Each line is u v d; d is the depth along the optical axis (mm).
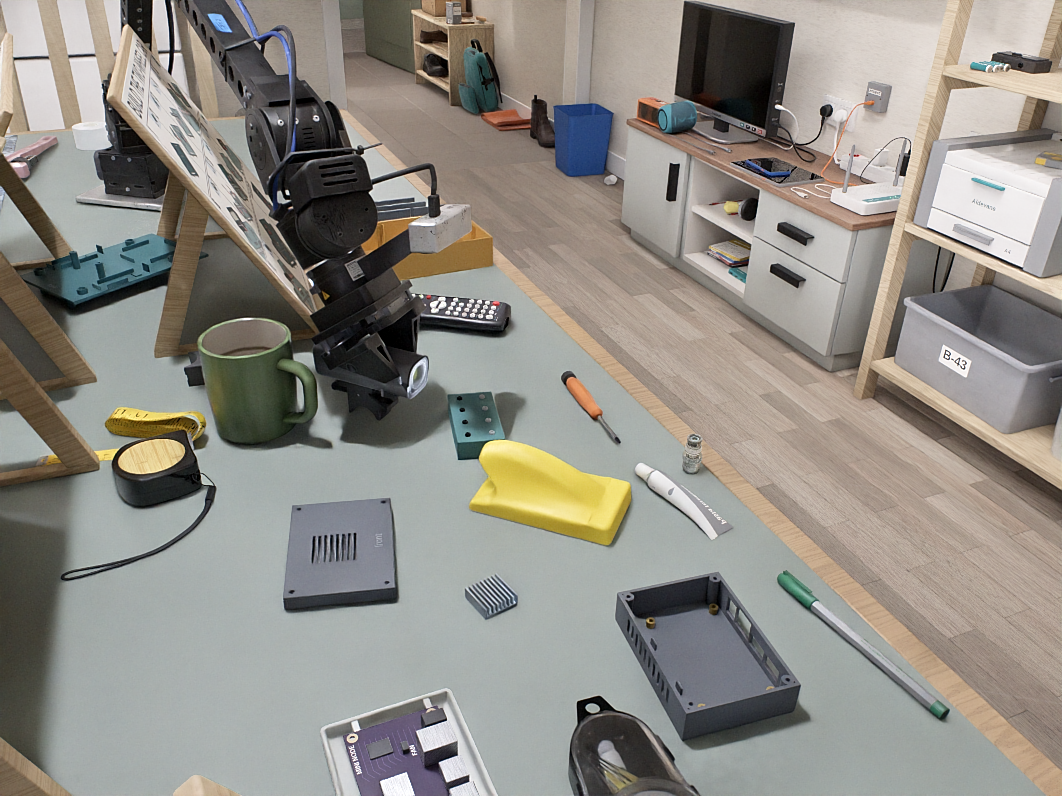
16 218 1339
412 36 5979
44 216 1153
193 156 957
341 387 869
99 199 1388
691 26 3045
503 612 646
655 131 3061
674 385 2445
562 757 541
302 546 685
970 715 575
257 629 627
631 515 748
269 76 814
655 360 2570
